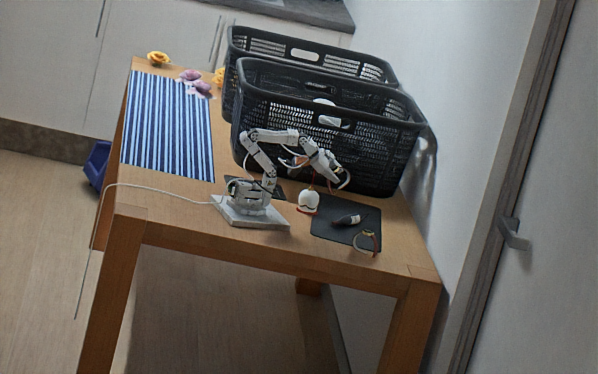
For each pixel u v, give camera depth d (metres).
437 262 4.177
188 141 4.654
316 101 4.748
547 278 3.478
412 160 4.760
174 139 4.639
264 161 4.062
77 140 6.482
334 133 4.474
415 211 4.567
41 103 6.401
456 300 3.935
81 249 5.595
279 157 4.495
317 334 5.348
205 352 4.982
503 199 3.855
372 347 4.726
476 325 3.912
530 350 3.483
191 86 5.300
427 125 4.664
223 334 5.156
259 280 5.716
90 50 6.356
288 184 4.477
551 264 3.473
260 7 6.317
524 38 3.825
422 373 4.071
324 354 5.194
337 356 5.178
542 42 3.785
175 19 6.336
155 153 4.458
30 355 4.661
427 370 4.028
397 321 4.002
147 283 5.431
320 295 5.715
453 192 4.175
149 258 5.668
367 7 6.191
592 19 3.575
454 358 3.962
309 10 6.441
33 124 6.422
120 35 6.345
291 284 5.754
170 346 4.963
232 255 3.950
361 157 4.521
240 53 4.861
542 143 3.741
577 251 3.322
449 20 4.689
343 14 6.536
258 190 4.097
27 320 4.897
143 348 4.900
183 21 6.339
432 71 4.762
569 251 3.373
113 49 6.357
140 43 6.355
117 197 4.014
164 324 5.121
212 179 4.348
